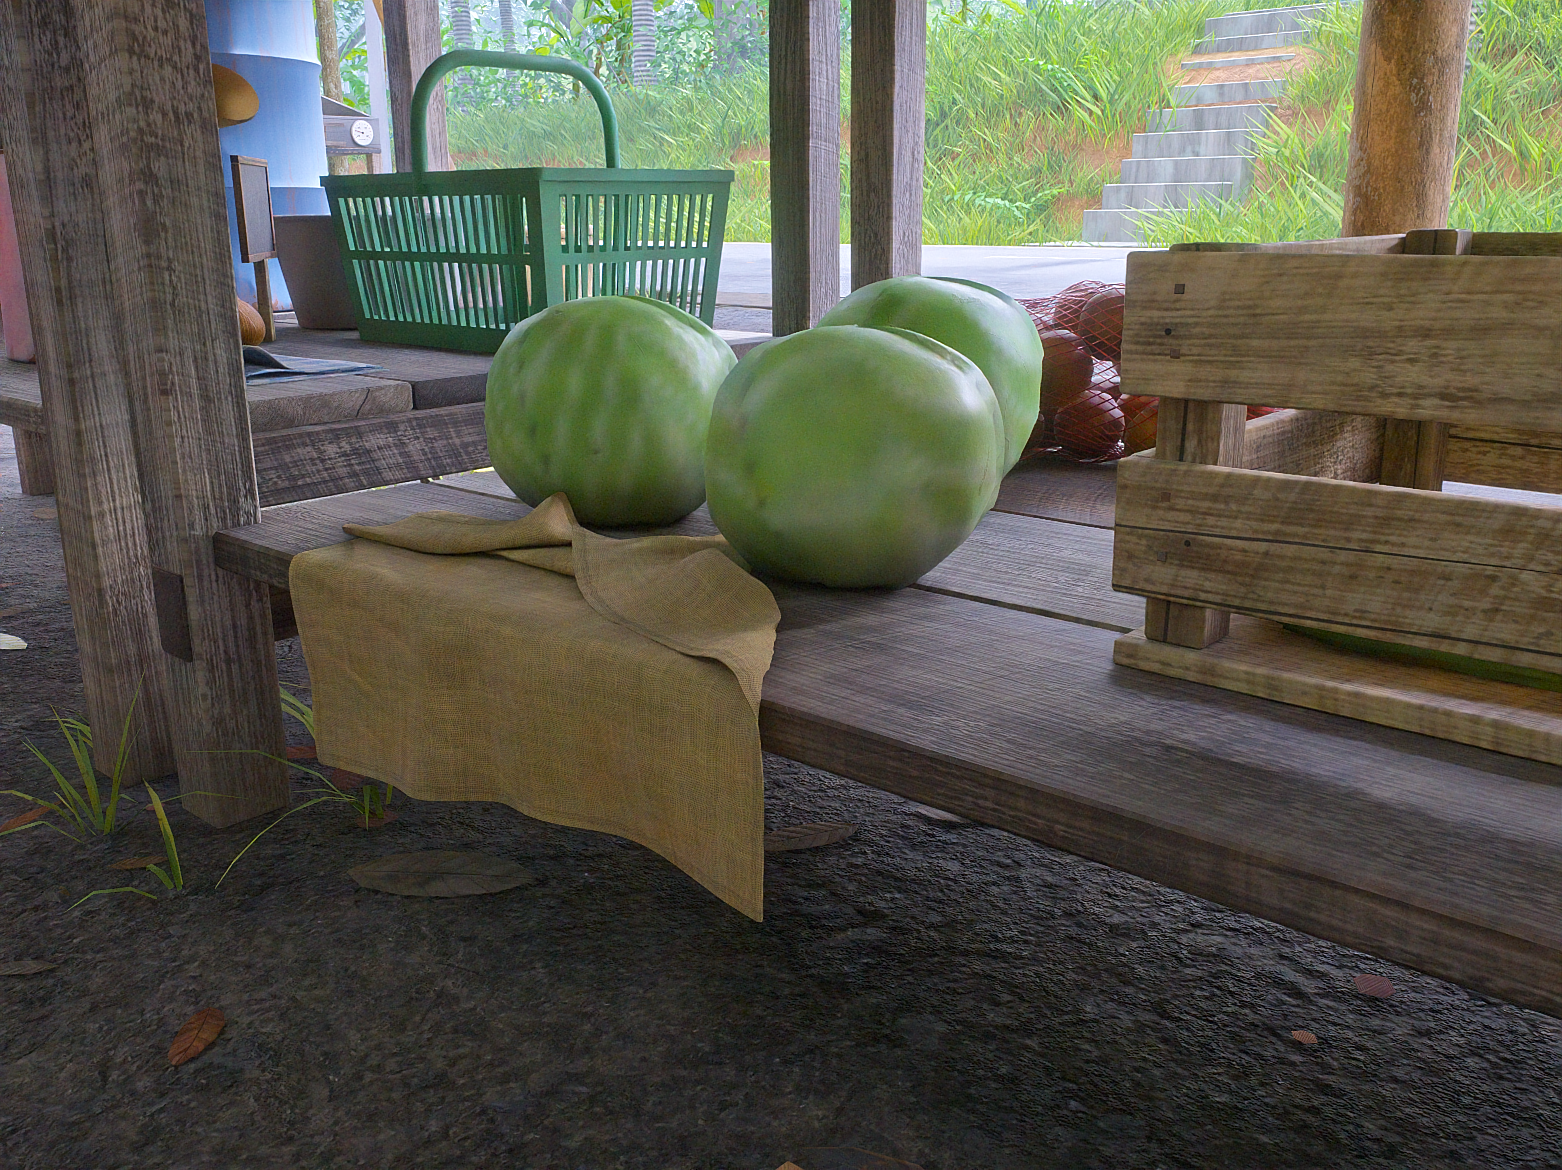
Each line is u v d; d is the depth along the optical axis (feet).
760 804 1.825
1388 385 1.627
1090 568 2.495
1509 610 1.588
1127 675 1.930
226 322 2.793
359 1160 1.938
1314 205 32.461
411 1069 2.142
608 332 2.662
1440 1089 2.068
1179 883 1.473
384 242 5.113
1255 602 1.794
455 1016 2.281
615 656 2.037
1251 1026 2.230
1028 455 3.612
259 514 2.924
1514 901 1.301
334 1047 2.200
